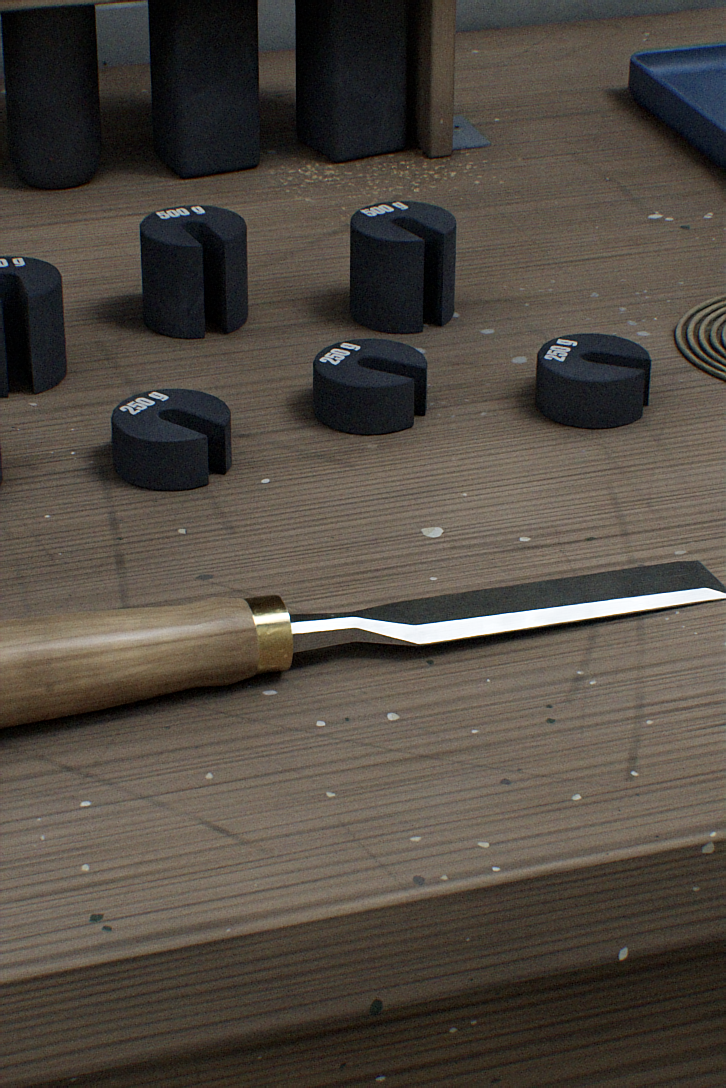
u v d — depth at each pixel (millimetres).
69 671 705
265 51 1272
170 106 1099
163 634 717
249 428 890
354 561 805
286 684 739
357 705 729
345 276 1012
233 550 811
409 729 718
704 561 806
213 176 1112
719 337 962
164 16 1082
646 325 971
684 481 856
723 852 678
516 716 725
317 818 679
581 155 1139
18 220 1064
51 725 719
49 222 1062
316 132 1132
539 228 1060
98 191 1095
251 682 740
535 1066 754
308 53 1120
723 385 924
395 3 1103
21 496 843
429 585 792
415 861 662
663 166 1127
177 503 839
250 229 1057
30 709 705
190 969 637
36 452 872
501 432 888
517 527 826
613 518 832
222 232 948
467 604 764
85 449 874
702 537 821
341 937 649
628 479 857
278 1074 722
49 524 826
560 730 718
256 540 817
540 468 864
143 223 955
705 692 737
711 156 1126
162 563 803
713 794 690
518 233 1055
